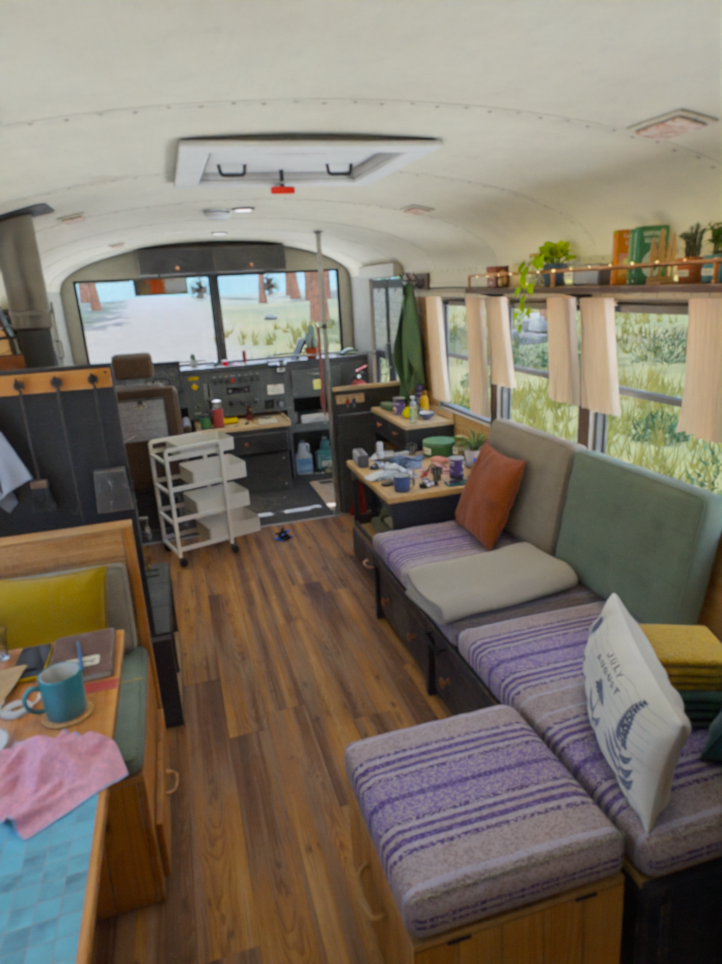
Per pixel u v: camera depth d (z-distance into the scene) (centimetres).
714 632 203.7
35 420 206.9
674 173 178.8
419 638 264.7
